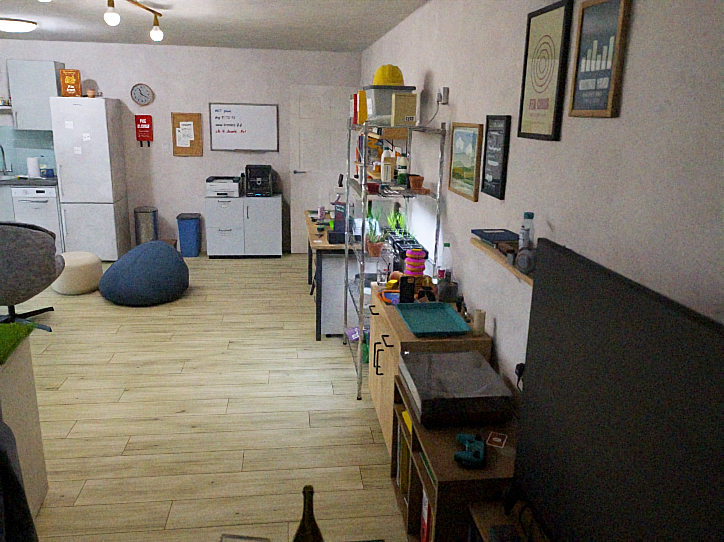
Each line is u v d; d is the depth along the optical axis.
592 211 1.743
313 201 7.105
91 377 3.802
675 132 1.369
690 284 1.323
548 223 2.036
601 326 1.270
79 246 6.462
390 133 4.192
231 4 3.968
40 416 3.310
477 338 2.554
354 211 4.586
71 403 3.463
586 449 1.338
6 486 1.962
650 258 1.468
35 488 2.503
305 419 3.349
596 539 1.298
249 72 6.827
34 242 4.275
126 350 4.237
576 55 1.789
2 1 4.074
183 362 4.061
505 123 2.369
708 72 1.261
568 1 1.842
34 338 4.413
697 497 0.977
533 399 1.624
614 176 1.625
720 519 0.925
